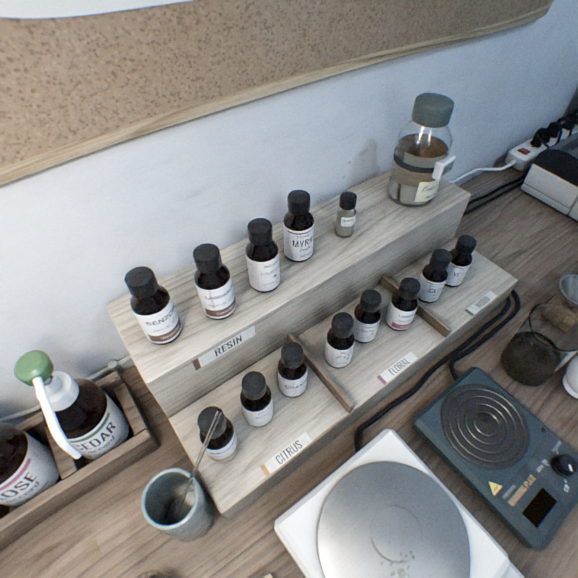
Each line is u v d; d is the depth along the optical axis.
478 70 0.621
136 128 0.340
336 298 0.505
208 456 0.402
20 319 0.397
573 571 0.375
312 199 0.568
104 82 0.300
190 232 0.466
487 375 0.491
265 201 0.510
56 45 0.265
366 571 0.321
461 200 0.555
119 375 0.461
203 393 0.445
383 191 0.568
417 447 0.455
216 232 0.491
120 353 0.523
